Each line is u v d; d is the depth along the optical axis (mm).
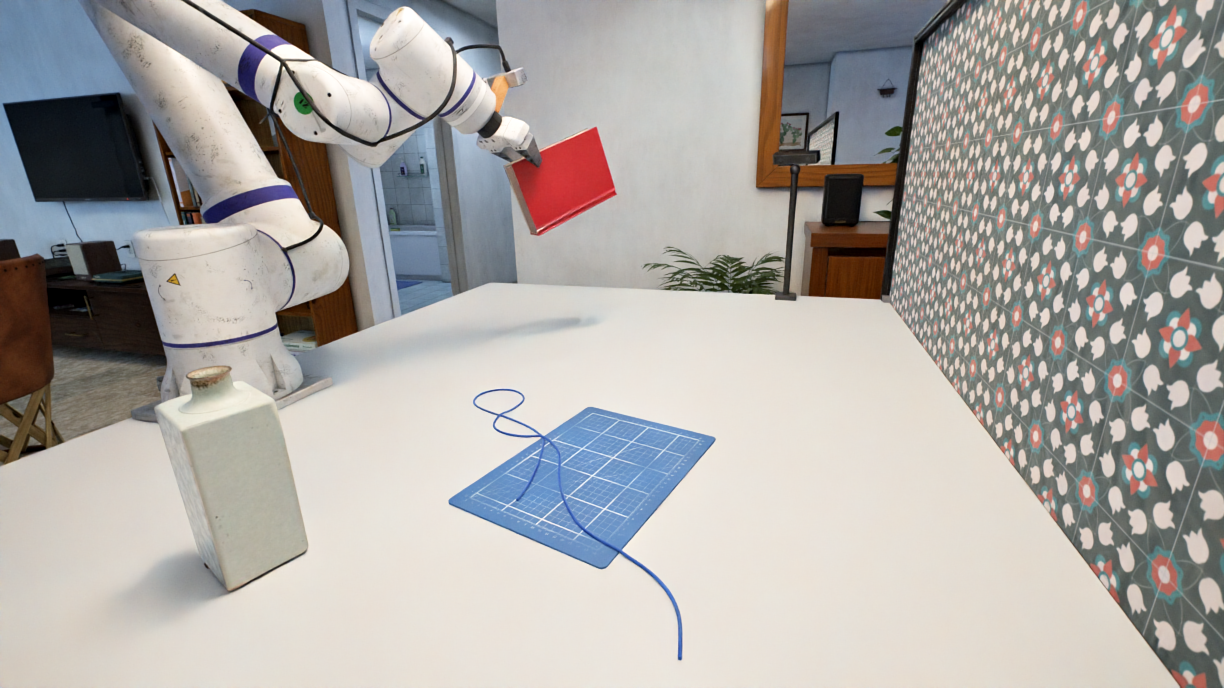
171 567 521
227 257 803
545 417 825
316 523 583
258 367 856
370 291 3190
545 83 2526
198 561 528
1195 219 397
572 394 909
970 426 764
